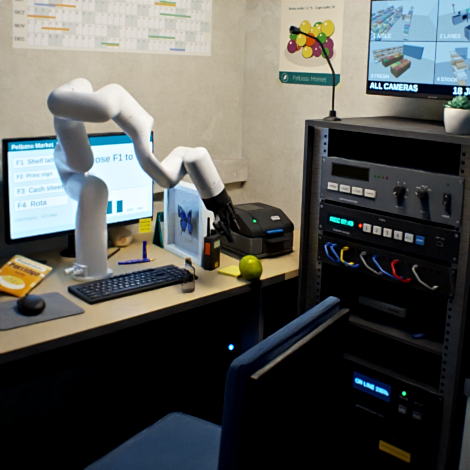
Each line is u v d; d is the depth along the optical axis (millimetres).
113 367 2508
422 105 2220
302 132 2606
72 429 2397
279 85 2667
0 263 2057
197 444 1591
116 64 2341
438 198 1726
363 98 2387
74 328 1583
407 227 1801
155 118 2500
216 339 2091
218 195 1838
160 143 2534
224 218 1879
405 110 2268
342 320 1394
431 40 1868
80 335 1571
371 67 2021
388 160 1951
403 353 2043
